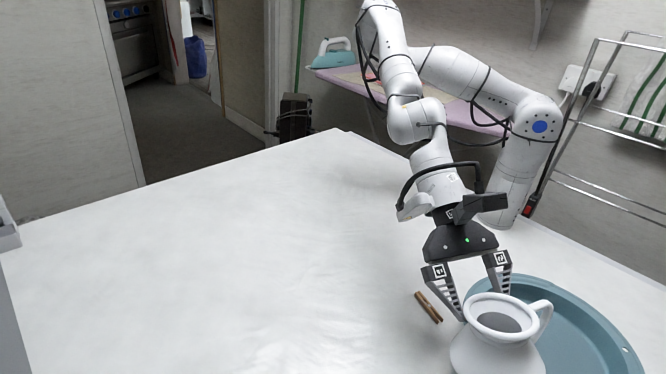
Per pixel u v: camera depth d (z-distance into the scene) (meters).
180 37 3.728
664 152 1.181
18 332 0.547
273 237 0.807
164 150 2.692
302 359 0.570
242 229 0.820
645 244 1.301
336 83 1.632
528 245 0.868
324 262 0.756
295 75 2.316
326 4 2.016
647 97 1.115
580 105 1.306
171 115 3.241
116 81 1.721
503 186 0.851
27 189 1.661
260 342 0.588
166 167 2.494
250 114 2.994
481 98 0.811
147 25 3.613
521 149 0.793
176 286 0.668
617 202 1.321
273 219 0.861
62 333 0.569
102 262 0.700
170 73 3.890
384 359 0.583
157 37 3.782
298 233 0.826
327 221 0.874
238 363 0.555
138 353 0.554
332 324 0.630
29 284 0.641
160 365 0.541
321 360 0.572
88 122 1.715
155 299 0.639
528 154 0.793
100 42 1.607
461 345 0.506
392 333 0.626
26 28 1.415
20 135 1.553
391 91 0.655
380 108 0.801
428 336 0.627
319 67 1.801
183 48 3.798
